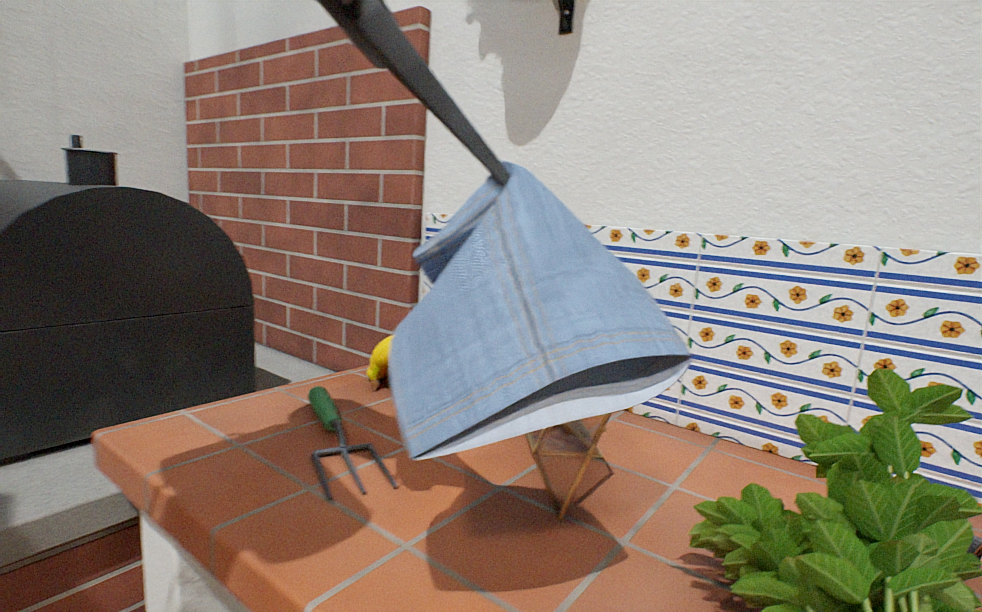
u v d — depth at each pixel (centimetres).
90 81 138.3
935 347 59.6
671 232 75.9
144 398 87.1
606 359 28.9
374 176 109.3
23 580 65.4
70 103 135.8
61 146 135.8
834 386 65.8
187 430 66.5
